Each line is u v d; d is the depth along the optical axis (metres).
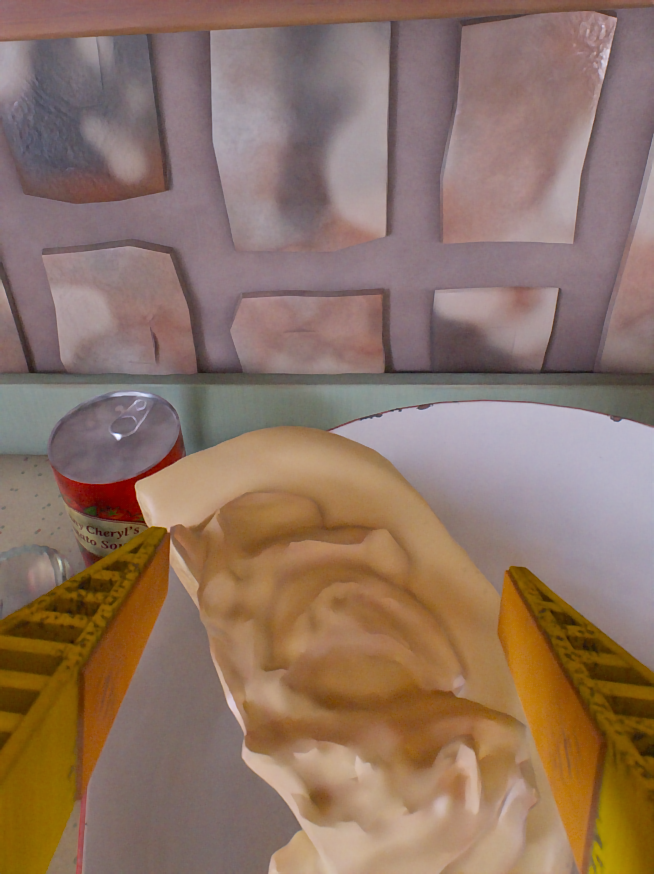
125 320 0.522
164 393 0.542
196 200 0.469
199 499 0.176
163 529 0.162
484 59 0.396
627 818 0.092
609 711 0.105
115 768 0.250
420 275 0.489
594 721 0.104
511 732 0.137
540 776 0.145
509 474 0.389
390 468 0.182
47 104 0.433
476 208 0.451
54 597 0.127
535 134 0.419
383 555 0.163
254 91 0.419
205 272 0.502
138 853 0.253
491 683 0.154
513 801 0.130
